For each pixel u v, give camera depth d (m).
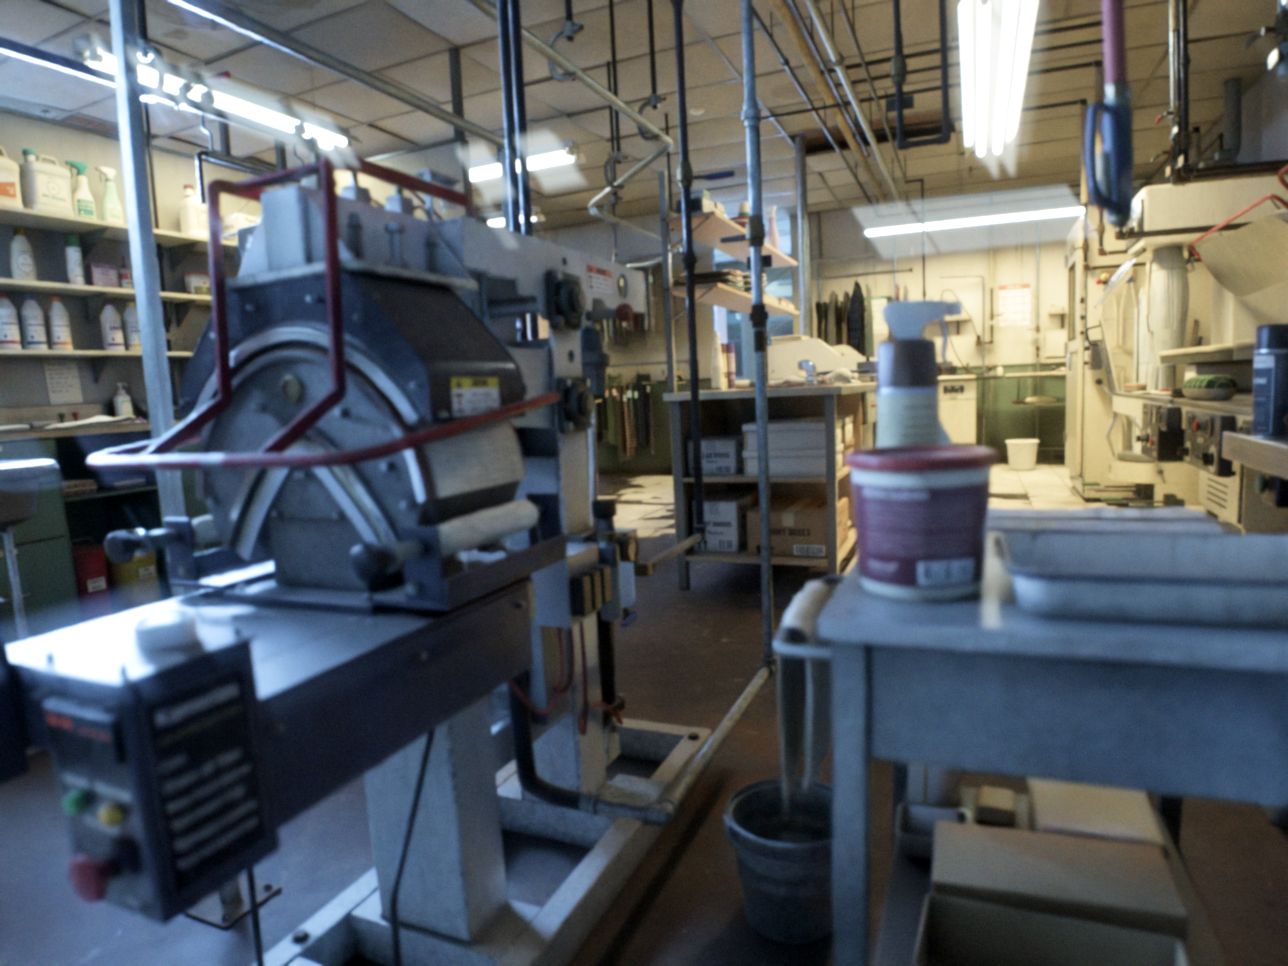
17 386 3.283
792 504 3.603
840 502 3.580
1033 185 7.576
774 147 6.052
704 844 1.550
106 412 3.636
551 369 1.430
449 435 0.884
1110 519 0.993
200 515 3.533
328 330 0.930
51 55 1.923
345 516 0.969
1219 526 0.912
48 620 2.912
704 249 8.029
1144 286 4.713
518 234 1.292
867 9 3.819
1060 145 6.170
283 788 0.688
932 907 0.809
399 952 0.952
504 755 1.289
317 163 0.904
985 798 1.085
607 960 1.235
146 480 3.494
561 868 1.492
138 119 1.231
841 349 6.001
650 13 2.864
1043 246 7.638
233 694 0.607
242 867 0.612
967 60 3.590
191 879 0.569
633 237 8.318
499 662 1.010
